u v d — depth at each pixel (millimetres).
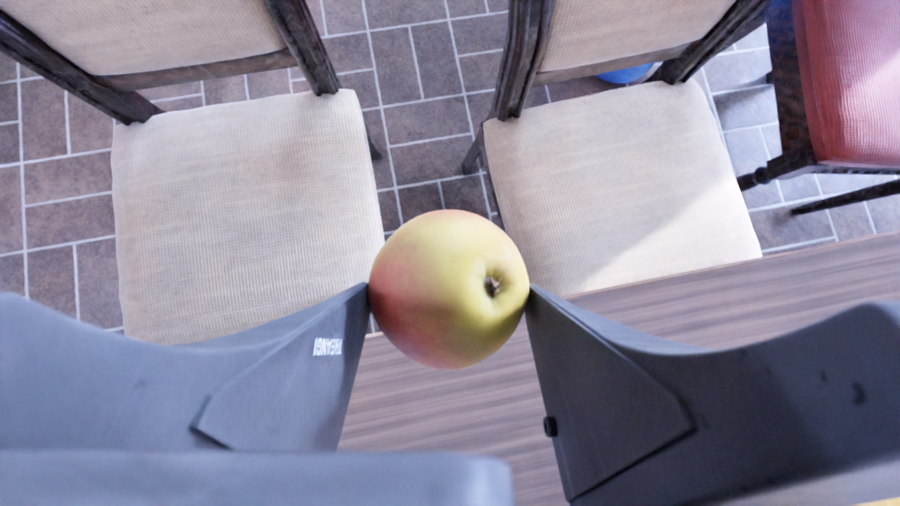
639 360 64
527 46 464
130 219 572
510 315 118
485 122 640
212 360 53
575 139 618
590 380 83
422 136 1113
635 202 612
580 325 88
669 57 587
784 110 750
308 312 95
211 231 574
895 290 312
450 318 110
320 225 582
